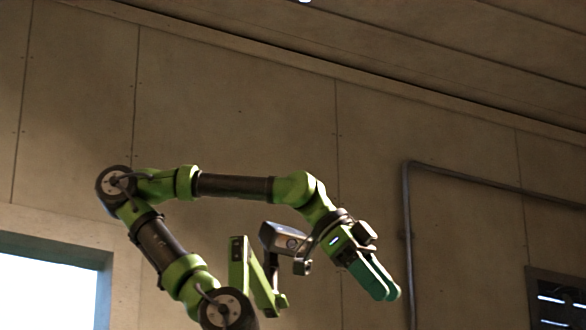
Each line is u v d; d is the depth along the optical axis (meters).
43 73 4.420
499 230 5.083
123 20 4.682
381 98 5.105
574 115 5.440
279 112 4.830
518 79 5.192
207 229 4.446
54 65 4.455
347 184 4.827
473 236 5.004
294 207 2.093
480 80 5.195
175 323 4.224
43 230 4.138
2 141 4.227
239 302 1.982
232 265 2.286
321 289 4.556
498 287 4.947
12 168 4.200
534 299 4.989
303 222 4.652
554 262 5.144
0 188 4.147
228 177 2.121
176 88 4.656
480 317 4.838
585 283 5.155
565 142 5.490
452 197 5.045
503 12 4.772
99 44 4.584
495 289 4.935
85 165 4.333
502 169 5.242
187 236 4.395
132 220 2.103
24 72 4.386
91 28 4.599
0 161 4.191
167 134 4.547
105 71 4.544
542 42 4.966
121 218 2.124
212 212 4.487
